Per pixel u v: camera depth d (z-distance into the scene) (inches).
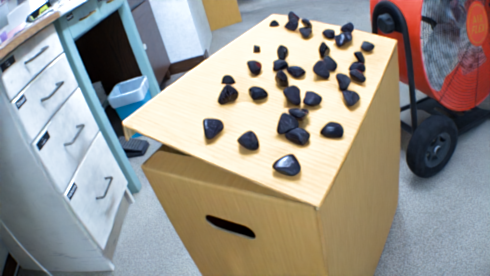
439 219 34.29
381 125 24.18
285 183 15.92
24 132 28.91
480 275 25.91
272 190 16.57
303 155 17.29
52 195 32.93
